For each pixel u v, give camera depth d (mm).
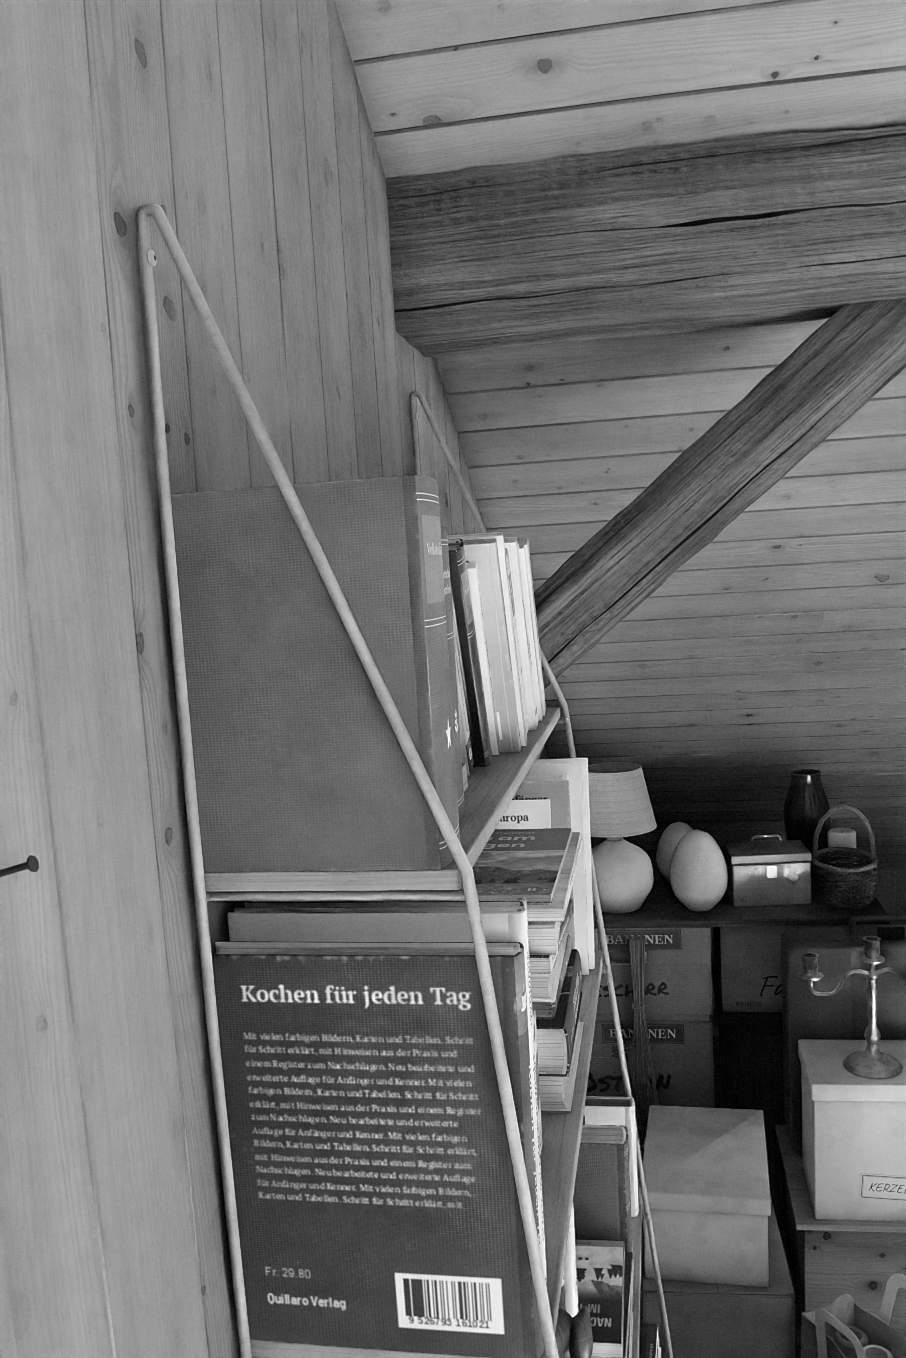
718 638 2424
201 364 781
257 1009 731
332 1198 738
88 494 615
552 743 2993
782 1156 2505
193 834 715
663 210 1324
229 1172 741
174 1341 670
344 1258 742
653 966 2674
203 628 705
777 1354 2109
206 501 694
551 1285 805
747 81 1235
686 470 1451
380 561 679
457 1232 724
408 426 1456
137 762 661
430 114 1294
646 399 1733
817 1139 2233
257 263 904
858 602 2259
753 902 2704
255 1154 744
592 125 1298
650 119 1287
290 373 977
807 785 2903
